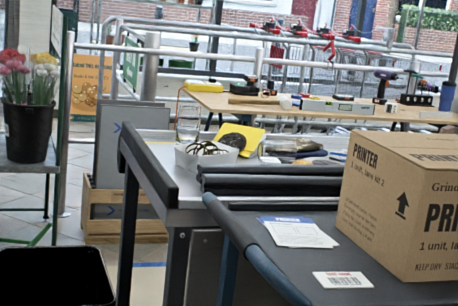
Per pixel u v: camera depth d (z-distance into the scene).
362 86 5.581
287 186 1.588
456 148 1.211
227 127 1.980
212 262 1.460
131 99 6.026
